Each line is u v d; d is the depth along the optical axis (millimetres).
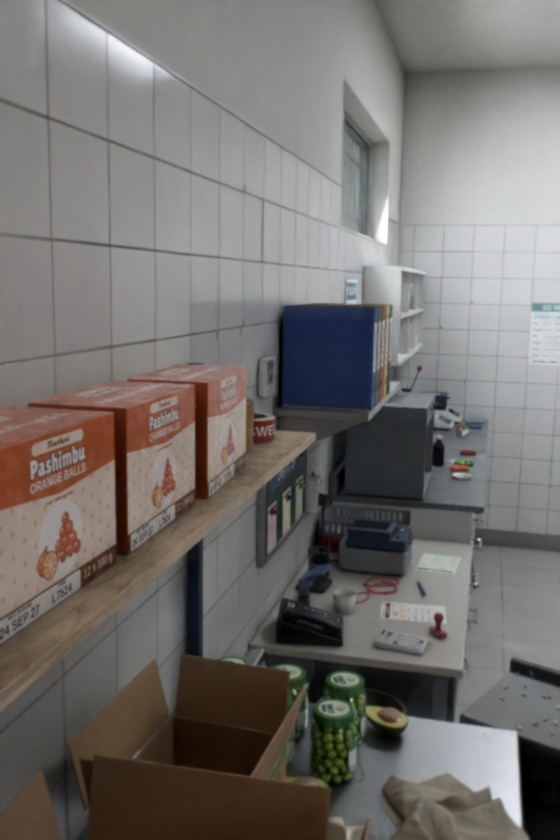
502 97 5454
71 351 1335
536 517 5816
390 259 5333
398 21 4473
